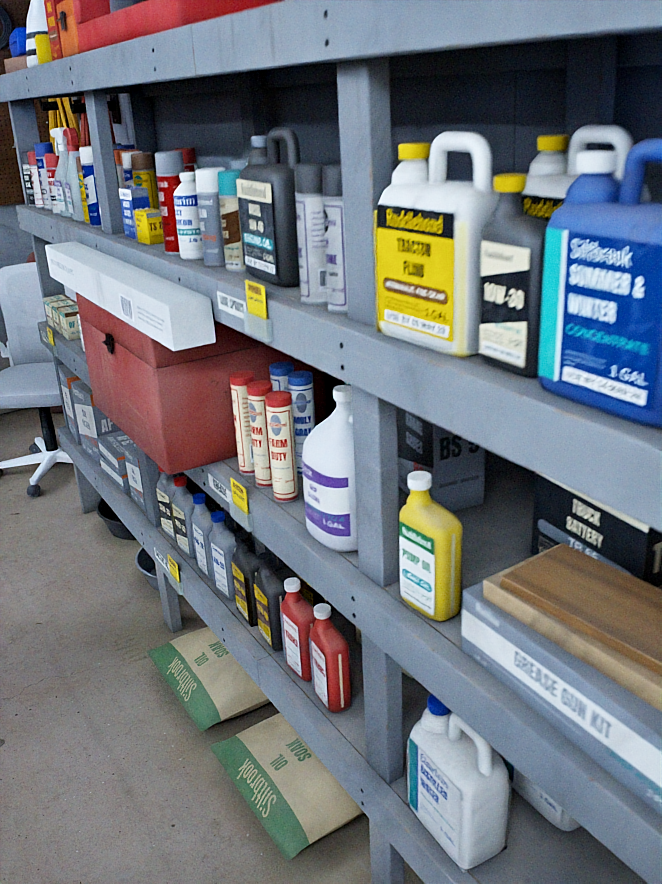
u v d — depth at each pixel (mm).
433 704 1446
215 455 1951
